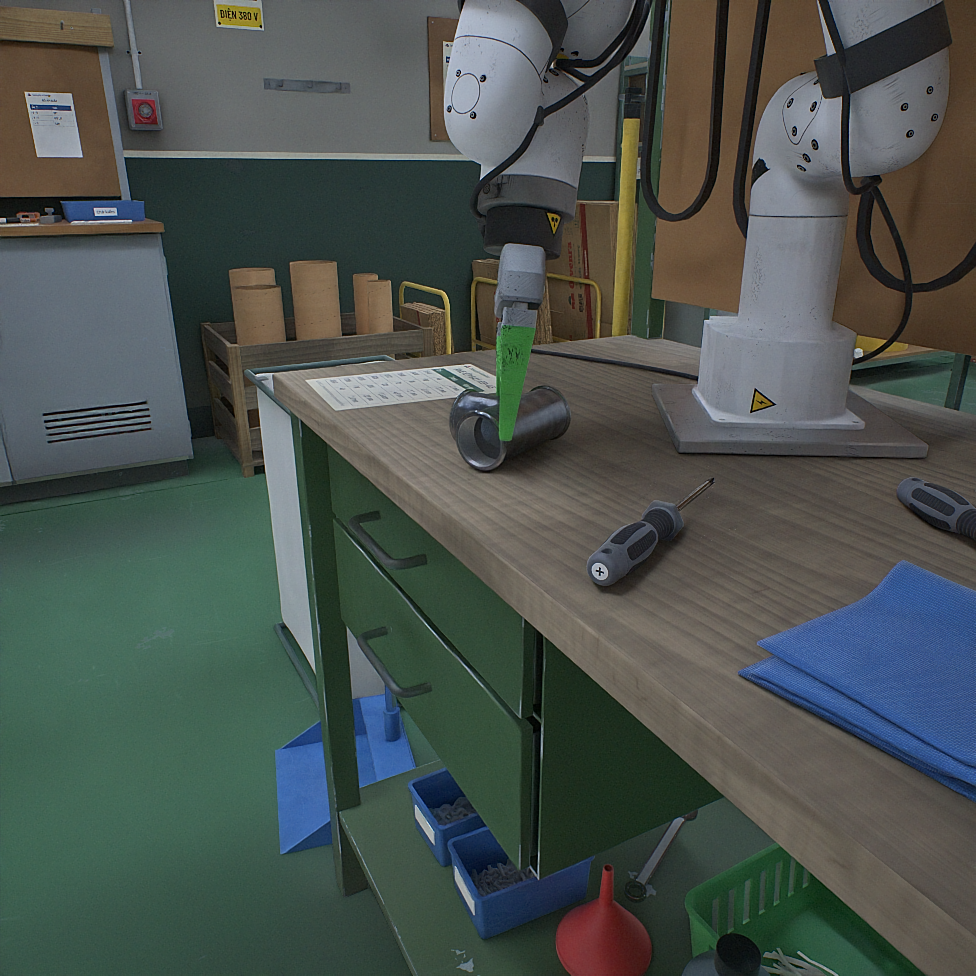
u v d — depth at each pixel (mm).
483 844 1043
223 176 3199
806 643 372
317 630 1059
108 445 2806
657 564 474
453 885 1046
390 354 3210
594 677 411
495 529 524
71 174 2912
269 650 1890
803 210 646
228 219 3259
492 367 988
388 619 867
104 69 2857
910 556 482
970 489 587
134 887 1252
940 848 271
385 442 702
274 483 1770
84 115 2873
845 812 287
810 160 613
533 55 534
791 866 1073
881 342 4361
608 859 1085
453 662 714
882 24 509
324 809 1402
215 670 1813
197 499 2804
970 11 692
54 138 2853
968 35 697
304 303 2998
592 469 633
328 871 1280
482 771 697
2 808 1413
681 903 1018
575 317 3798
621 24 587
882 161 561
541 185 588
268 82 3162
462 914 1005
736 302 991
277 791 1448
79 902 1227
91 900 1230
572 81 595
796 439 660
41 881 1264
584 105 603
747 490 588
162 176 3099
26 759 1534
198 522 2612
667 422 729
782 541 504
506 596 488
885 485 596
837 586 447
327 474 989
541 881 973
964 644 369
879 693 335
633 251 3453
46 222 2641
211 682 1769
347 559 974
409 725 1625
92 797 1438
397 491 632
